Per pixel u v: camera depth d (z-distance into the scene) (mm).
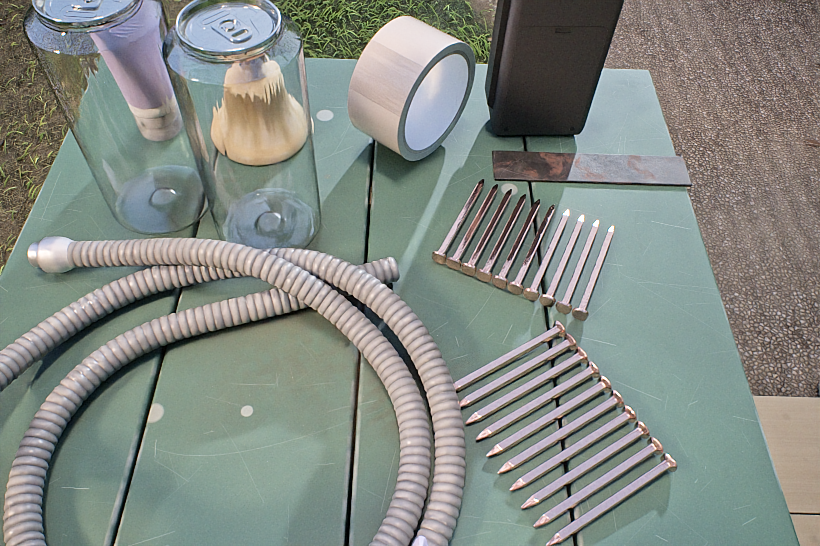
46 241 441
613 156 538
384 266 446
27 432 371
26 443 367
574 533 363
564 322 446
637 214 505
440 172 525
